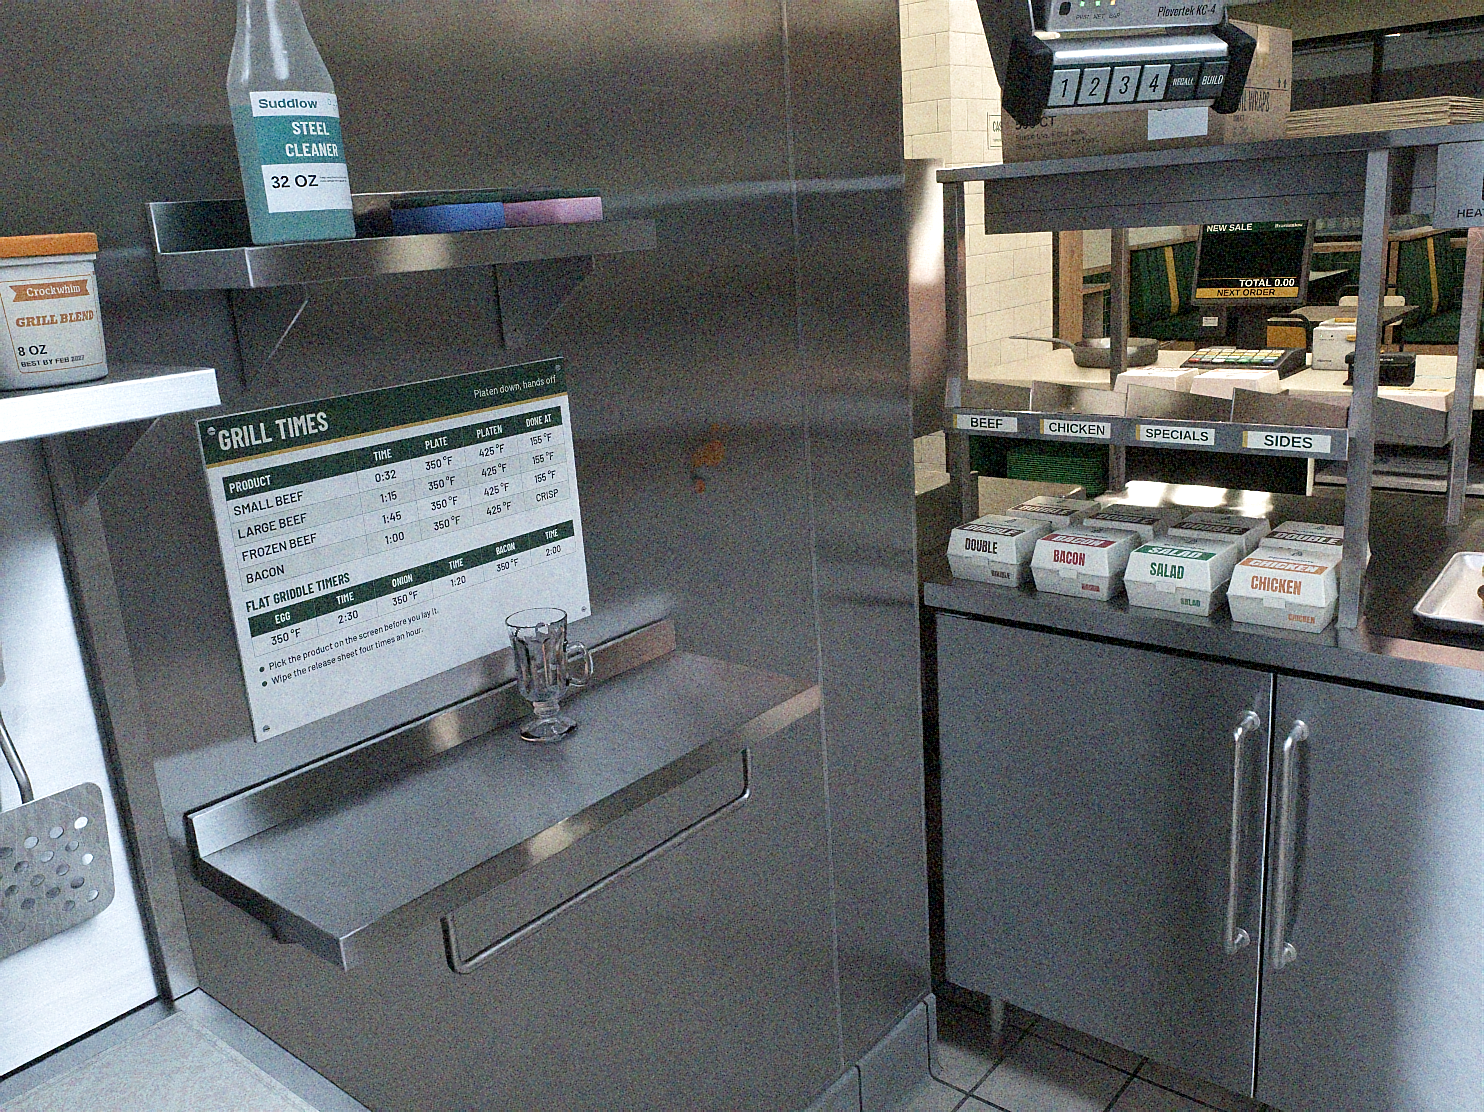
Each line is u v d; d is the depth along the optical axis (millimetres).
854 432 1812
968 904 2119
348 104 1140
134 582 1045
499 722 1349
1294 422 1871
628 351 1447
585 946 1514
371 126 1161
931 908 2364
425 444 1244
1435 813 1585
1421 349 8251
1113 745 1862
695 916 1669
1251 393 1711
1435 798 1580
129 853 1008
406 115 1187
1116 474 2468
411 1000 1321
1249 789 1739
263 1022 1189
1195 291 3916
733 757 1689
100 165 984
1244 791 1745
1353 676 1590
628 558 1489
